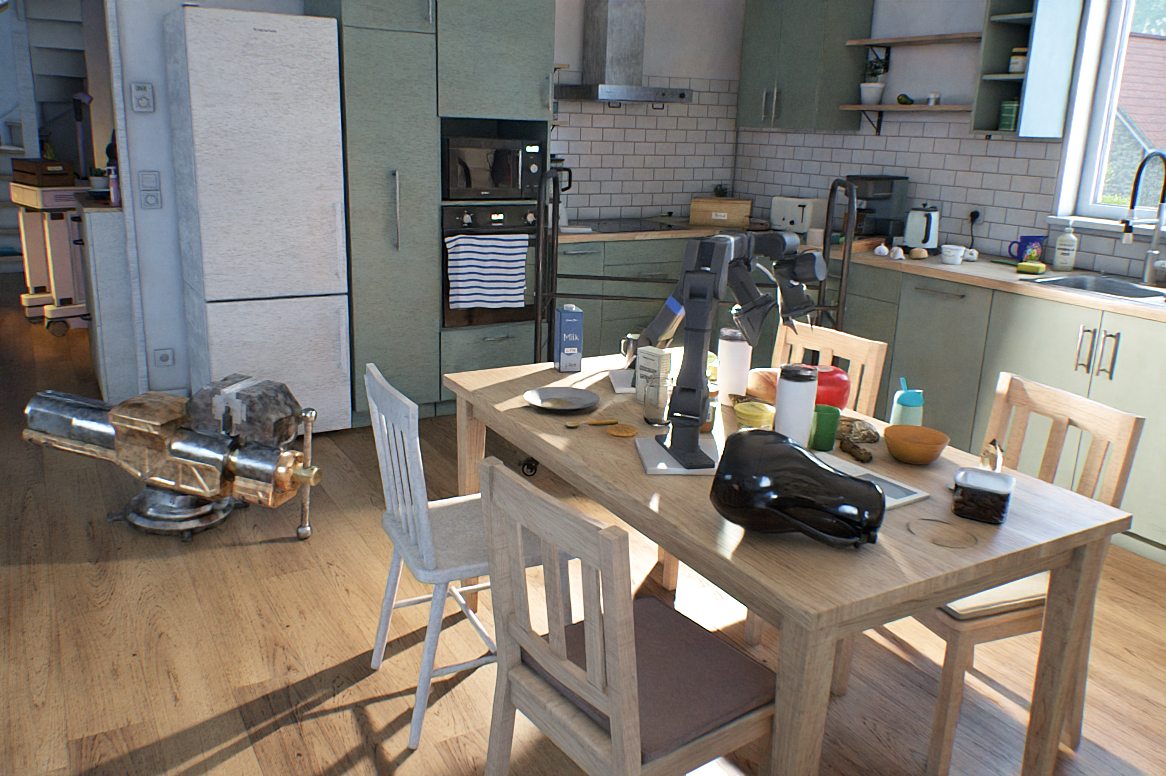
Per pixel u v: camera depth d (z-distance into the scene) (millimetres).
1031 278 3728
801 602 1471
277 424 3165
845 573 1572
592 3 5083
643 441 2133
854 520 1619
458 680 2517
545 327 4805
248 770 2157
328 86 3949
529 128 4734
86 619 2763
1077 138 4053
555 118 5025
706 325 2009
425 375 4530
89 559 3125
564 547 1526
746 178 5832
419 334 4463
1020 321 3651
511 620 1786
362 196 4172
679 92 5018
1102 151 4059
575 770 2189
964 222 4515
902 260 4158
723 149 5844
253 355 4055
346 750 2234
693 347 2016
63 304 5982
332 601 2901
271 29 3788
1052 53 3886
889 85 4827
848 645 2473
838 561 1614
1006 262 4107
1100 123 4031
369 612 2842
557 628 1642
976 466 2095
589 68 5164
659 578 3103
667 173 5676
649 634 1914
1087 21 3910
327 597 2924
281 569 3093
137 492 3673
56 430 3447
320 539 3314
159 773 2138
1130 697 2542
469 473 2710
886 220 4715
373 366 2333
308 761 2193
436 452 4190
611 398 2509
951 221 4577
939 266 4007
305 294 4105
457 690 2474
